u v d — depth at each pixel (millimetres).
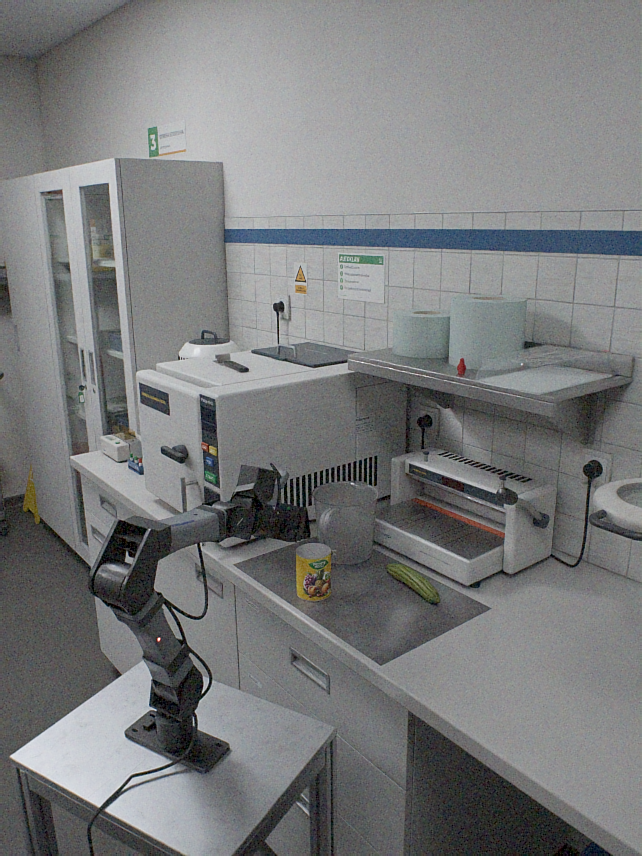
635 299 1456
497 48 1609
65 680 2696
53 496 3677
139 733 1263
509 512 1553
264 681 1688
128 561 2282
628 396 1508
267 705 1351
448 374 1526
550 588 1551
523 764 1044
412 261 1933
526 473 1760
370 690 1350
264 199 2436
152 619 1108
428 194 1854
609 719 1136
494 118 1651
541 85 1540
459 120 1731
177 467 1853
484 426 1839
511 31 1573
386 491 2037
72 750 1235
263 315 2557
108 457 2456
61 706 2548
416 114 1835
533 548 1614
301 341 2403
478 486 1639
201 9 2528
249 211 2521
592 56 1437
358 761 1428
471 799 1477
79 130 3600
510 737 1101
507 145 1638
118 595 1043
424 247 1887
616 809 959
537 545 1622
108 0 2924
